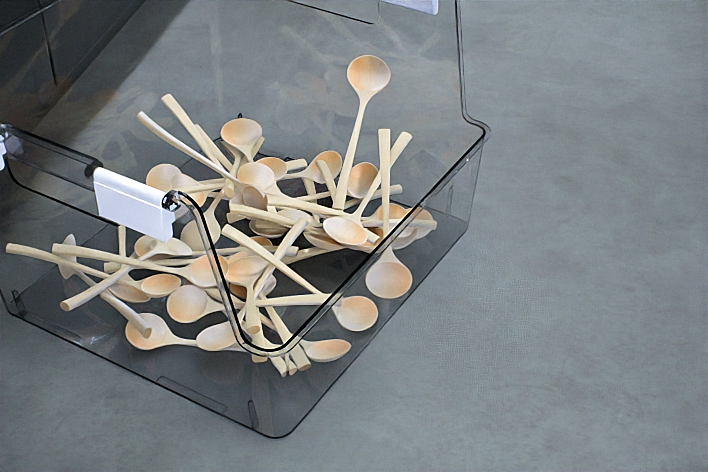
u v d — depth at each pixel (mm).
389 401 992
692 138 1315
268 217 1102
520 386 1006
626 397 994
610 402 990
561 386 1005
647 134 1322
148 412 984
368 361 1031
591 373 1018
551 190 1236
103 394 1001
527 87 1406
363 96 1149
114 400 996
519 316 1078
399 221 1101
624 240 1167
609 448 949
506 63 1453
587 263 1138
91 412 985
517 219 1196
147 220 819
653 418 975
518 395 997
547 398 994
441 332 1061
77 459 943
